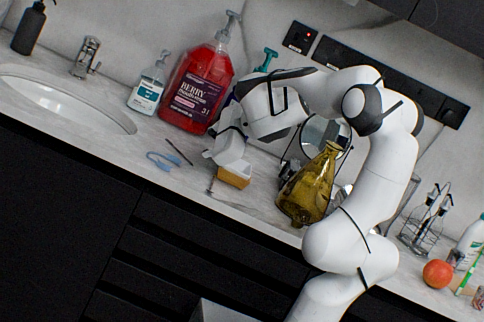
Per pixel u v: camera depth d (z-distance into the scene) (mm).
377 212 2363
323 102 2531
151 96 3111
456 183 3421
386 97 2382
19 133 2772
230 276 2874
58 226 2823
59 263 2858
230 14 3106
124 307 2902
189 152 3025
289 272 2871
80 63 2999
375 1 2875
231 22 3123
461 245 3200
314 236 2356
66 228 2825
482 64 3294
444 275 2932
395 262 2450
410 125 2434
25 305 2898
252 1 3225
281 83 2625
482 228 3188
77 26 3246
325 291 2431
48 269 2863
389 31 3258
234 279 2877
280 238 2817
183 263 2861
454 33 2906
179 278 2910
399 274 2937
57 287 2881
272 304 2902
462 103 3326
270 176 3180
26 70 3036
